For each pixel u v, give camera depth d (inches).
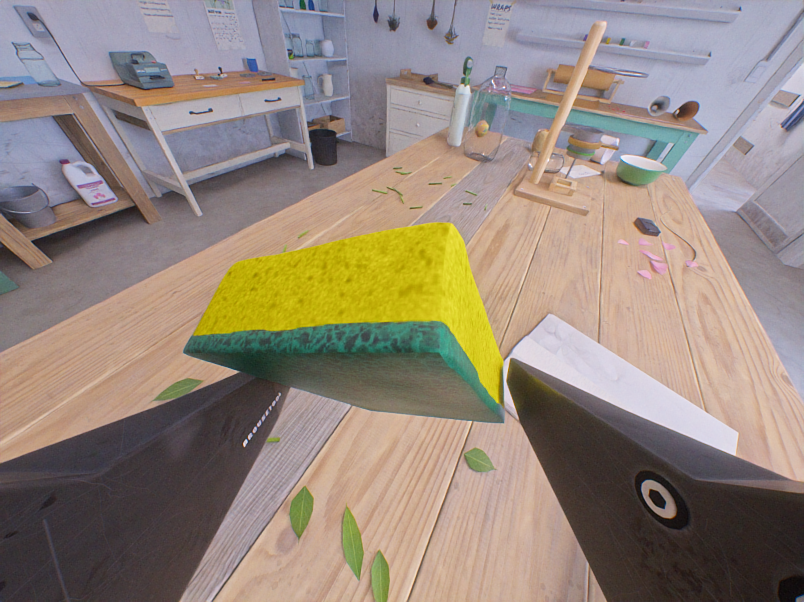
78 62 67.76
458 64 106.79
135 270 67.17
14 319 54.82
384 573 9.37
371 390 2.53
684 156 92.71
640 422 2.26
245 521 10.08
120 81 72.75
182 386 13.21
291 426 12.49
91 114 62.63
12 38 59.07
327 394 3.27
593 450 2.36
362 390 2.60
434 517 10.65
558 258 23.94
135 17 72.85
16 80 58.73
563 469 2.71
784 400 15.78
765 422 14.70
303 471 11.38
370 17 111.13
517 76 100.63
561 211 30.51
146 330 15.32
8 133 63.20
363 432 12.58
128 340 14.79
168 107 69.24
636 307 20.31
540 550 10.24
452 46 104.30
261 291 2.13
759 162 158.40
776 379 16.79
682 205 34.78
